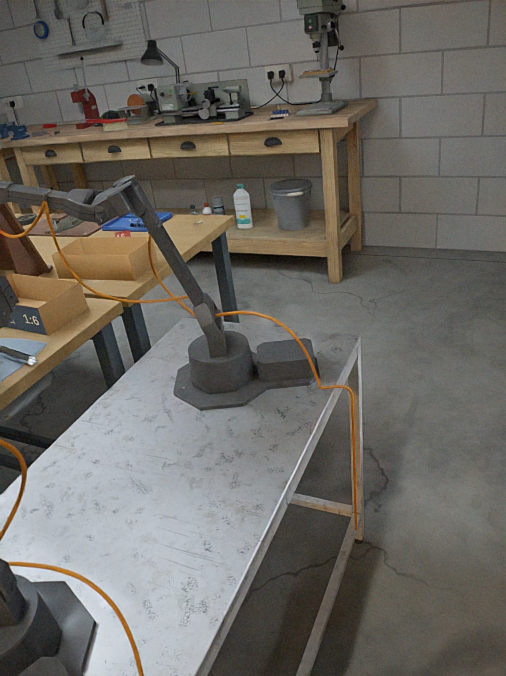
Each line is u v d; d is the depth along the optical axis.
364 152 3.228
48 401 2.401
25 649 0.593
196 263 3.618
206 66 3.336
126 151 3.197
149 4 3.271
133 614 0.690
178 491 0.873
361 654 1.283
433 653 1.261
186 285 1.003
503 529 1.538
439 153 3.061
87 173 4.133
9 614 0.591
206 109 2.927
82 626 0.673
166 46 3.369
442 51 2.790
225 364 1.048
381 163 3.221
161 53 3.405
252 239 3.183
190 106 3.103
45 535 0.823
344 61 3.009
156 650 0.644
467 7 2.640
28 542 0.814
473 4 2.623
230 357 1.052
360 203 3.325
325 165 2.767
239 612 1.420
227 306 1.868
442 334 2.489
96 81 3.694
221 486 0.872
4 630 0.598
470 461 1.786
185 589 0.714
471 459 1.793
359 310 2.783
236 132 2.864
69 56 3.646
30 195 0.894
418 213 3.288
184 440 0.982
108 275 1.394
